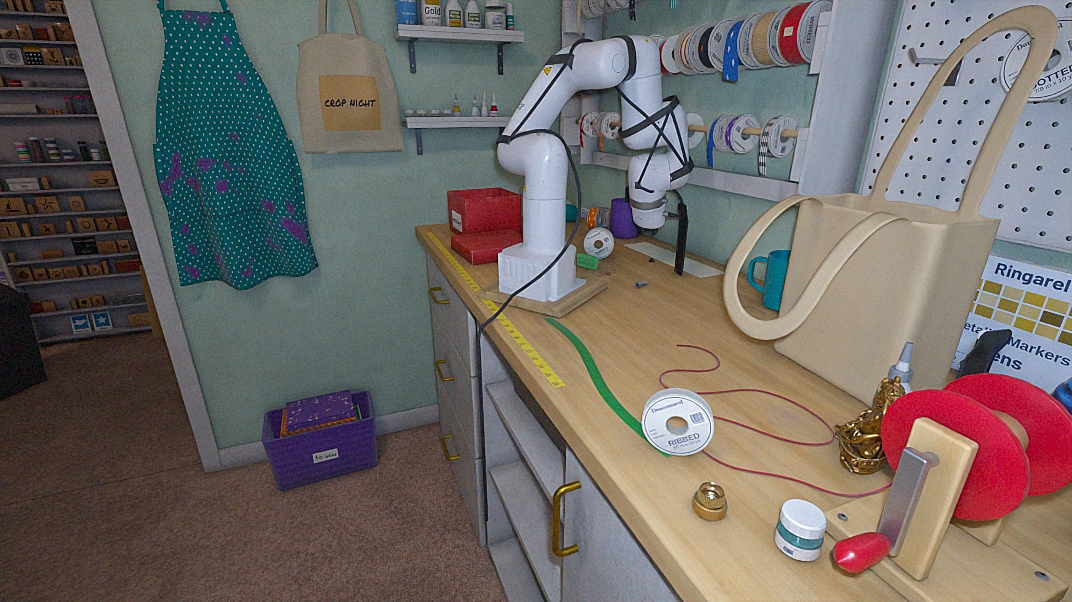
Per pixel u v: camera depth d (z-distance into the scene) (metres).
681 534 0.426
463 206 1.330
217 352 1.693
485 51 1.687
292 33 1.472
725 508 0.438
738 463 0.511
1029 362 0.612
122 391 2.331
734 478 0.490
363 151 1.593
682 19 1.176
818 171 0.797
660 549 0.425
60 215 2.589
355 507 1.652
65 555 1.476
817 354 0.671
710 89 1.122
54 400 2.260
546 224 0.892
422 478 1.781
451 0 1.530
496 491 1.322
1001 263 0.627
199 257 1.564
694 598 0.387
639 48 0.887
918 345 0.562
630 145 0.992
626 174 1.489
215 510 1.641
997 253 0.671
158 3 1.310
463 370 1.261
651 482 0.485
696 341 0.777
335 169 1.638
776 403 0.614
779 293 0.877
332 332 1.816
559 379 0.668
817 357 0.671
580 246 1.310
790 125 0.867
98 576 1.410
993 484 0.323
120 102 1.380
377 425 1.999
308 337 1.790
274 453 1.650
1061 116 0.583
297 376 1.823
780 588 0.378
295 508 1.649
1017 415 0.357
